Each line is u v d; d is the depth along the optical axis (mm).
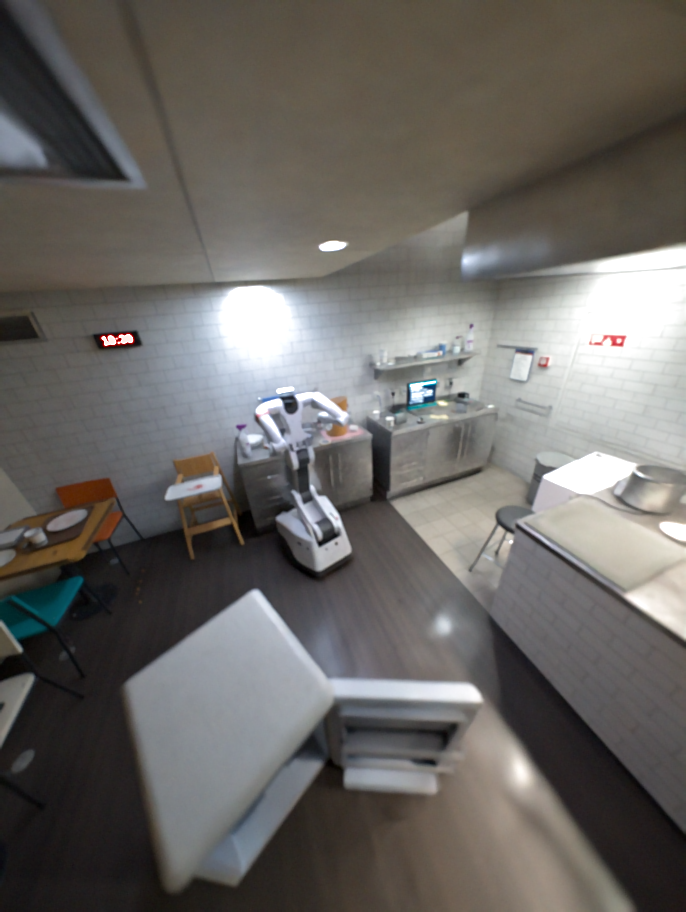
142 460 2634
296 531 2347
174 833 690
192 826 699
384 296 2755
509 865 1101
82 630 2106
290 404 2081
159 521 2950
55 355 2105
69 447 2388
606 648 1222
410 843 1163
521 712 1502
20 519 2344
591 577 1204
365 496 3081
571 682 1427
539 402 2993
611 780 1271
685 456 2056
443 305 3011
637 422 2268
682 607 1047
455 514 2935
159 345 2299
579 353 2541
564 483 2100
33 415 2212
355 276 2587
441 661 1744
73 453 2417
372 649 1835
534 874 1080
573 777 1288
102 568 2641
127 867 1164
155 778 771
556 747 1377
